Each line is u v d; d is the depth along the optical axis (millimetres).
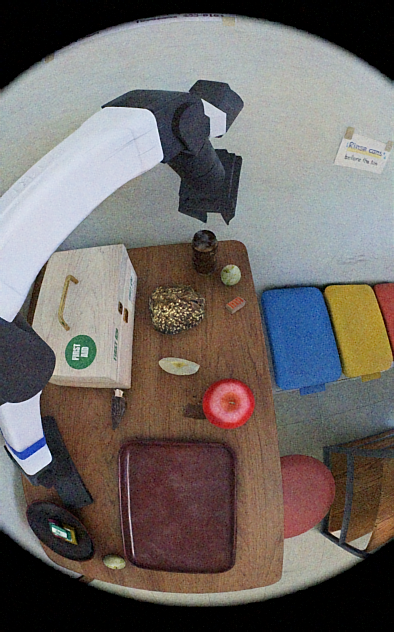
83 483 375
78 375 356
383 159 388
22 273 143
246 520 349
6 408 172
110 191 177
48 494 357
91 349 373
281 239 664
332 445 957
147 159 179
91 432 425
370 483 682
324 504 534
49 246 156
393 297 836
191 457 403
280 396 1109
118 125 142
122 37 169
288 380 726
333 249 710
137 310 533
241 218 585
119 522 345
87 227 560
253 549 316
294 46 192
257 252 713
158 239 633
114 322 401
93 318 396
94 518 344
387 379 1106
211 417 376
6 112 225
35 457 256
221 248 599
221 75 269
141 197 502
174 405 450
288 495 559
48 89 227
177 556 308
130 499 364
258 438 420
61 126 310
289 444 1010
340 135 360
